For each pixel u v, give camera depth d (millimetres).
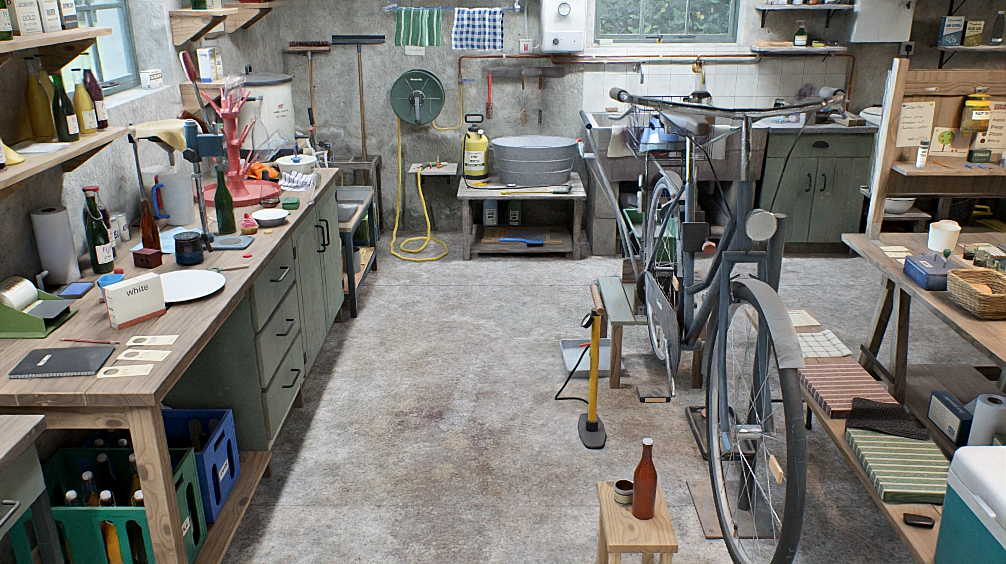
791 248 5431
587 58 5494
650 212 3131
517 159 5318
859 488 2991
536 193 5216
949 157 3199
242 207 3444
